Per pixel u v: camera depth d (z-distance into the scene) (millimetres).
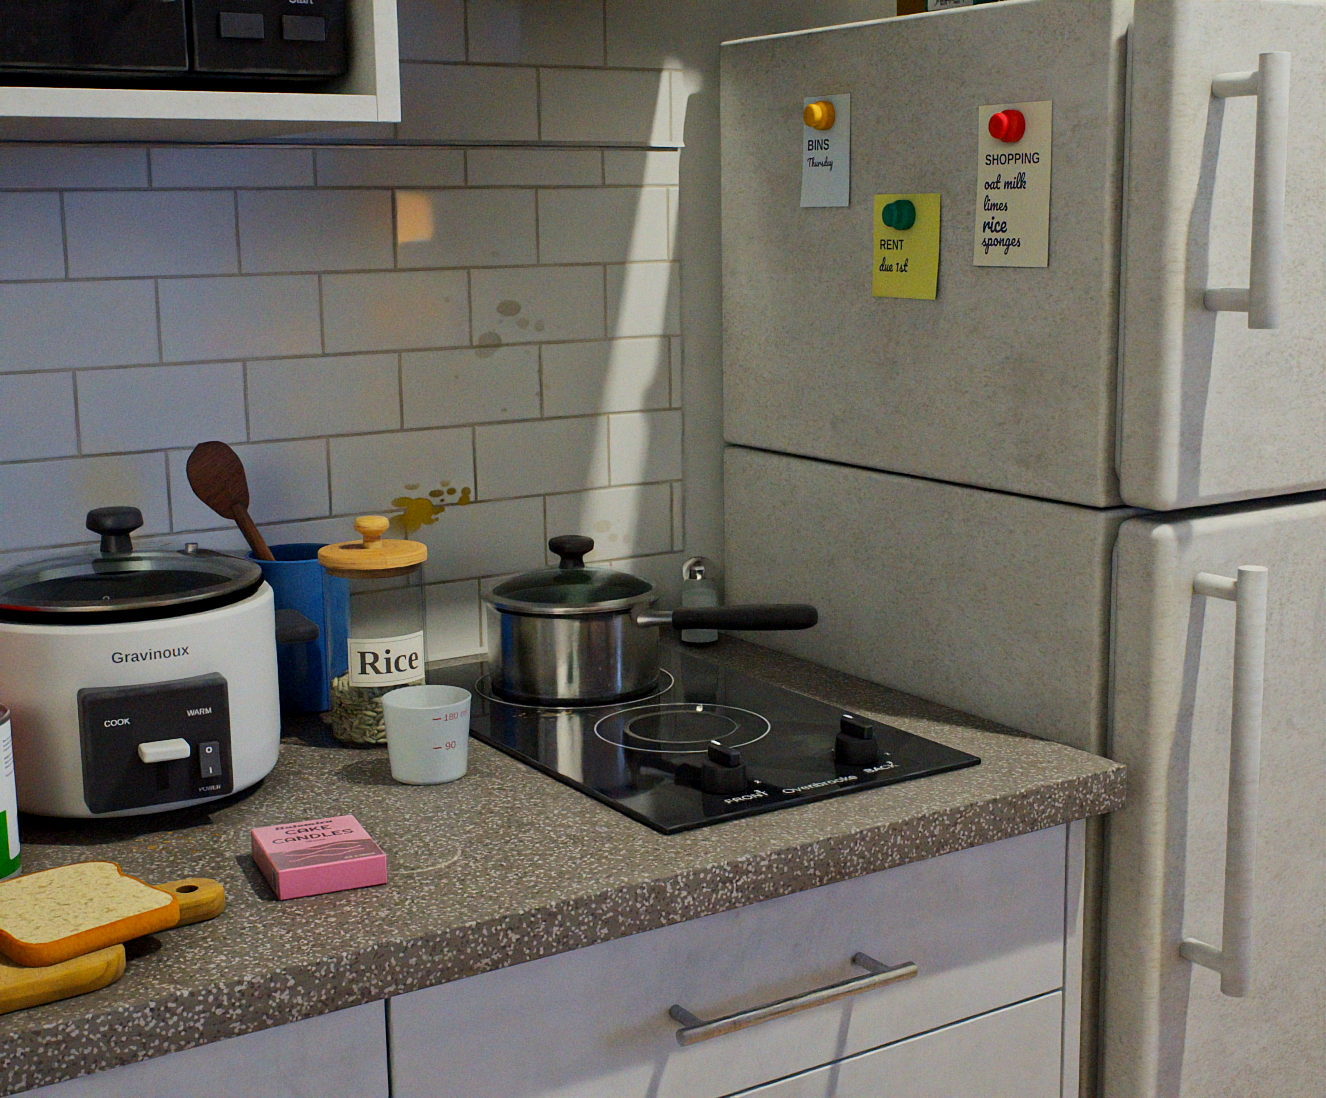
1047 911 1457
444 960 1125
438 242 1735
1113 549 1470
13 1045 988
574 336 1829
